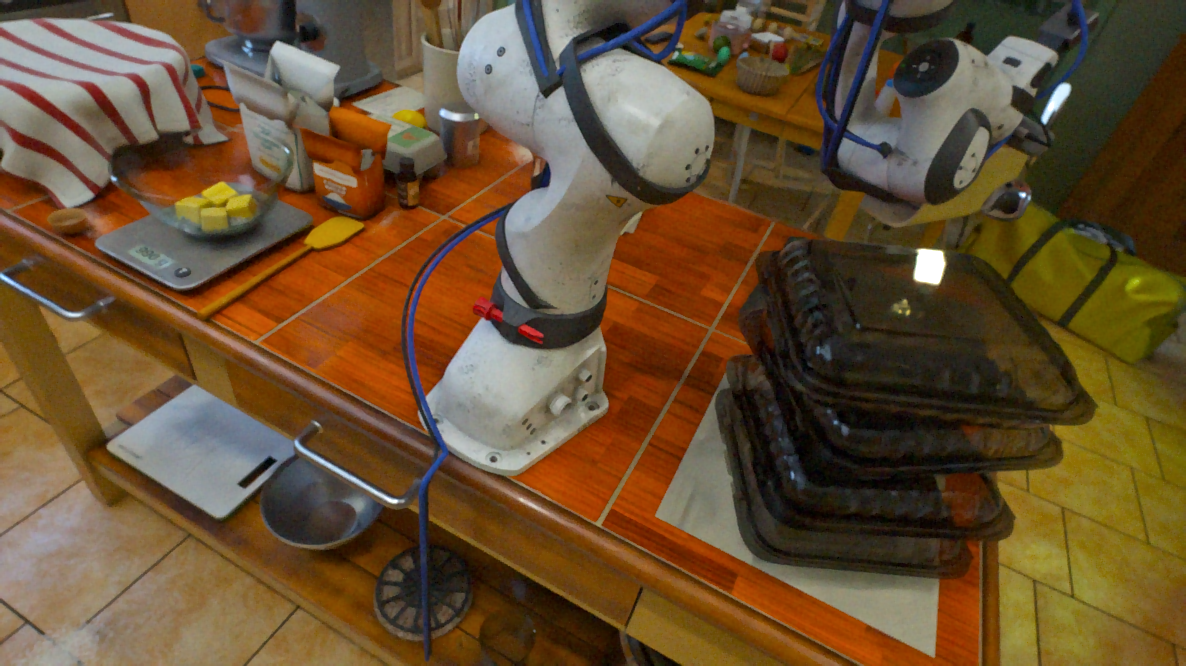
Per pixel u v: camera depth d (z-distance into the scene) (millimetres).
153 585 1394
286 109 903
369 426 688
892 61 2695
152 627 1331
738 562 618
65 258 819
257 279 820
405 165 964
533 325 641
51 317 1942
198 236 855
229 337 749
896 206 2313
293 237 913
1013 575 1722
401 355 765
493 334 665
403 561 1294
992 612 616
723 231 1096
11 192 901
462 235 661
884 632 584
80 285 904
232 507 1316
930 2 628
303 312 798
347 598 1233
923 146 736
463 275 901
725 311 923
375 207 975
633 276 957
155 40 1021
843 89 775
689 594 590
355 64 1280
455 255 934
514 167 1166
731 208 1163
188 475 1357
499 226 634
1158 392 2437
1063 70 3048
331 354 751
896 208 2300
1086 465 2082
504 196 1083
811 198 3283
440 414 692
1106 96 3036
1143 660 1587
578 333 658
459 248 949
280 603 1403
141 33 1029
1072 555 1800
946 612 608
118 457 1375
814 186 3401
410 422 691
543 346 649
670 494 666
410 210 1009
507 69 530
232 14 1223
